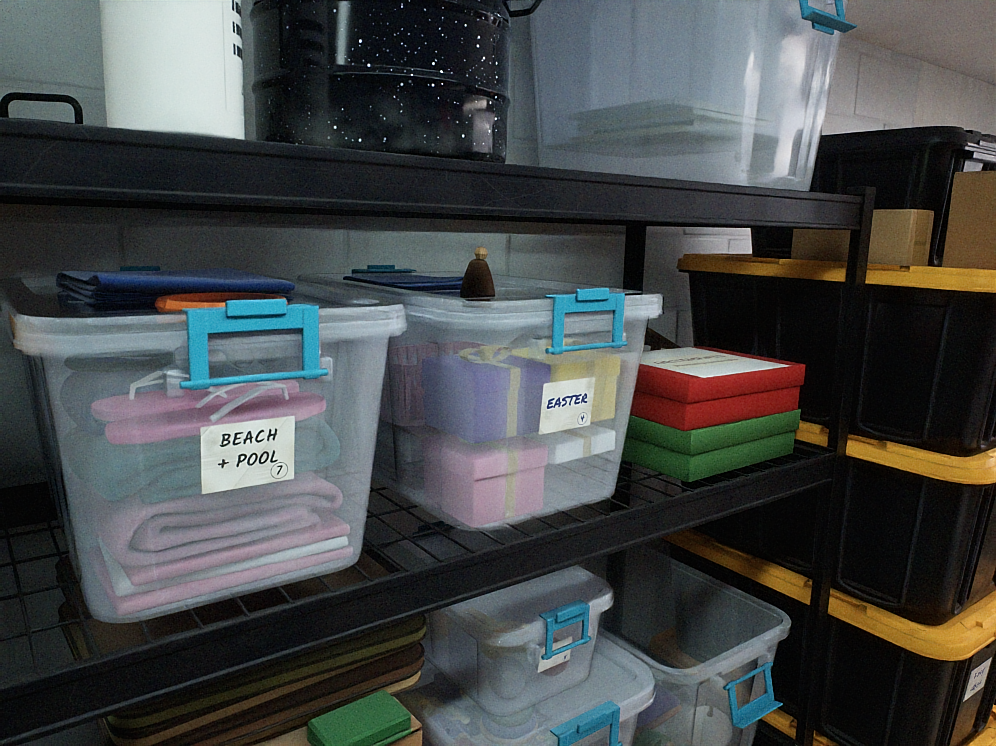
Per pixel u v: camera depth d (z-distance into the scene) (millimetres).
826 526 1553
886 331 1515
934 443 1470
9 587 1239
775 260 1678
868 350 1545
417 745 996
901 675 1535
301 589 1038
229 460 801
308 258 1453
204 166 712
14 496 1169
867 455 1521
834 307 1596
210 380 737
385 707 981
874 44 2491
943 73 2805
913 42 2452
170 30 709
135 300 914
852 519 1609
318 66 838
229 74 756
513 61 1665
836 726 1693
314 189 780
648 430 1342
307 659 961
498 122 941
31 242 1181
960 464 1404
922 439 1484
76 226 1214
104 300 883
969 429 1440
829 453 1491
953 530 1454
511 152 1696
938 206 1573
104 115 1212
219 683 906
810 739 1621
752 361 1455
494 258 1715
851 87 2457
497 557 1011
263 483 830
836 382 1509
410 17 830
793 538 1737
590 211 1011
